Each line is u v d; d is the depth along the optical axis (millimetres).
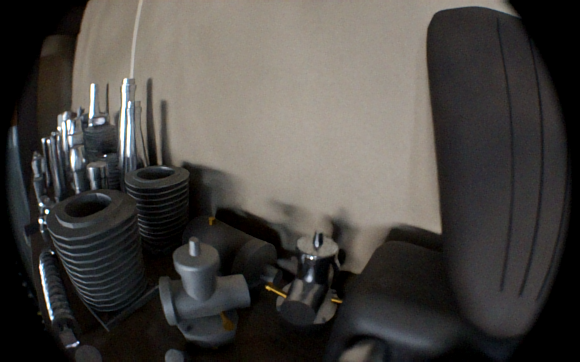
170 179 455
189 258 253
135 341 260
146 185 419
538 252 108
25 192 1351
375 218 351
